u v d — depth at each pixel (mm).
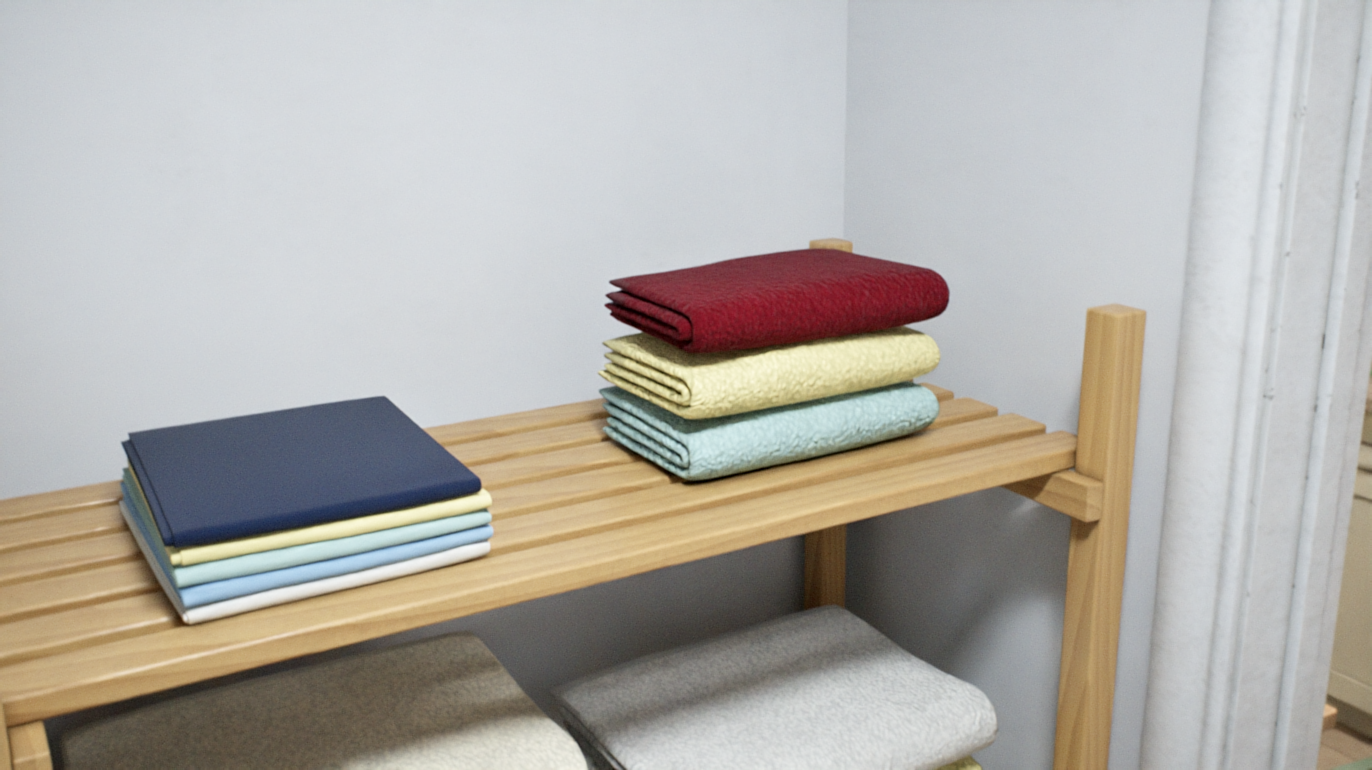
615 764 1098
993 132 1208
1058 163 1145
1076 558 1100
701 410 981
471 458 1080
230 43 1074
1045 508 1221
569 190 1255
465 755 944
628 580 1394
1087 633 1101
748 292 1001
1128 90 1068
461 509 857
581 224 1270
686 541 910
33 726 714
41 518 979
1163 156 1047
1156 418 1092
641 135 1280
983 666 1332
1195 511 1049
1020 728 1296
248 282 1125
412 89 1157
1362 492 3176
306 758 939
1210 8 990
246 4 1073
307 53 1106
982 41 1203
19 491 1072
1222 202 985
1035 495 1105
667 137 1295
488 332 1247
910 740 1125
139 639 773
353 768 926
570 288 1280
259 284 1130
